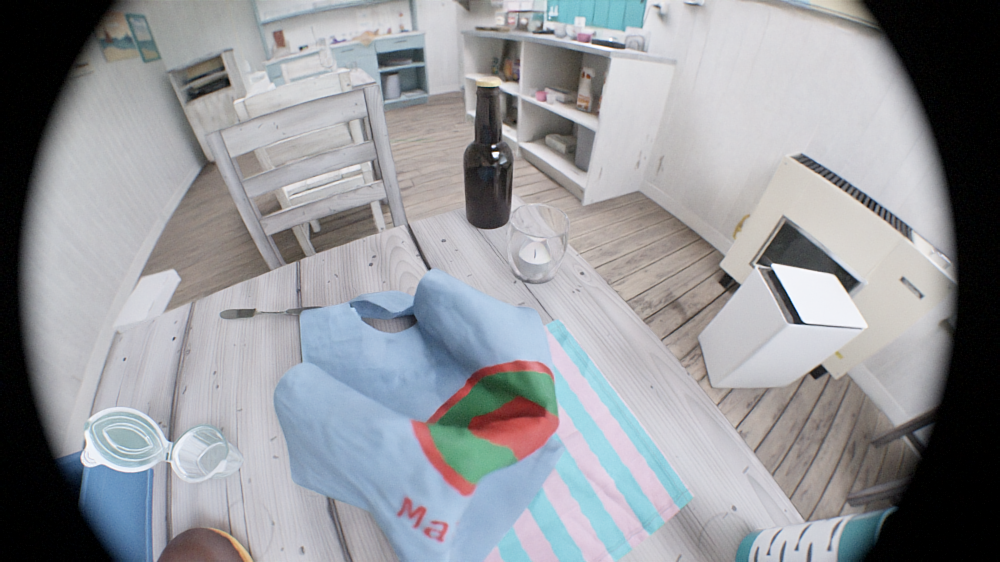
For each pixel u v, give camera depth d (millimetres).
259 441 217
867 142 655
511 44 2445
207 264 1482
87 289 949
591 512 188
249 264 1473
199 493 174
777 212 952
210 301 329
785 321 661
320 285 348
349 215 1755
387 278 356
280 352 283
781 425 839
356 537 174
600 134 1459
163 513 152
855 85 609
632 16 1485
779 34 779
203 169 2606
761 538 135
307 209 689
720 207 1447
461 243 399
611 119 1417
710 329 1053
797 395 911
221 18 1952
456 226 424
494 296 338
